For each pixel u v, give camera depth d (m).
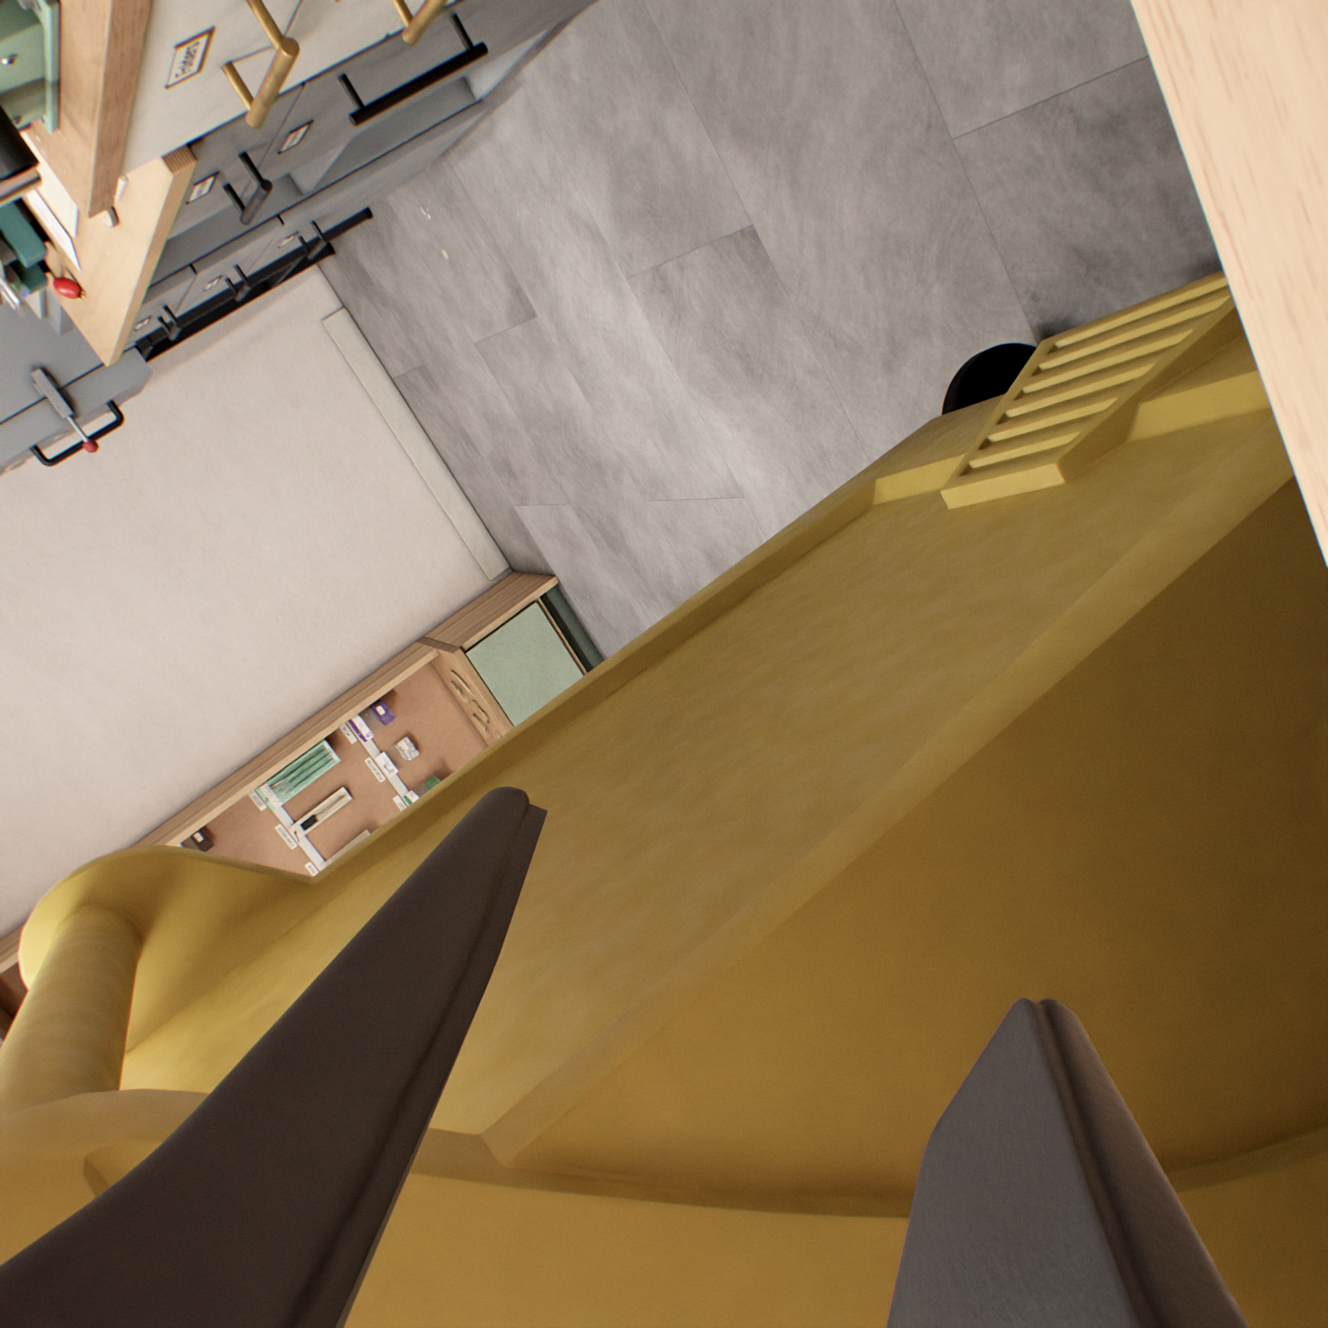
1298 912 0.641
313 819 3.847
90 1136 0.411
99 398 2.844
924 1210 0.065
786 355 1.988
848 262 1.718
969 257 1.527
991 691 0.612
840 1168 0.536
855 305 1.766
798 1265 0.508
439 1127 0.589
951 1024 0.557
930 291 1.622
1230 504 0.649
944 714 0.679
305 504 3.763
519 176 2.330
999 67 1.317
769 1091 0.522
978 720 0.590
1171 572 0.614
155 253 1.366
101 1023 0.736
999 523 0.955
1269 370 0.202
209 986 1.099
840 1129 0.536
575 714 1.217
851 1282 0.518
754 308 1.977
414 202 2.809
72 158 0.890
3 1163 0.398
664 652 1.239
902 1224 0.528
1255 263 0.192
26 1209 0.387
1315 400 0.198
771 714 0.861
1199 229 1.247
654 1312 0.483
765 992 0.521
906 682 0.760
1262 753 0.629
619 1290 0.477
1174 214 1.259
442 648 3.715
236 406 3.638
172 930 1.087
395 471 3.876
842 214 1.665
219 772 3.744
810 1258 0.510
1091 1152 0.054
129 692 3.600
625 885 0.731
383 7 0.977
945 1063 0.556
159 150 0.993
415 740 4.004
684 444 2.484
